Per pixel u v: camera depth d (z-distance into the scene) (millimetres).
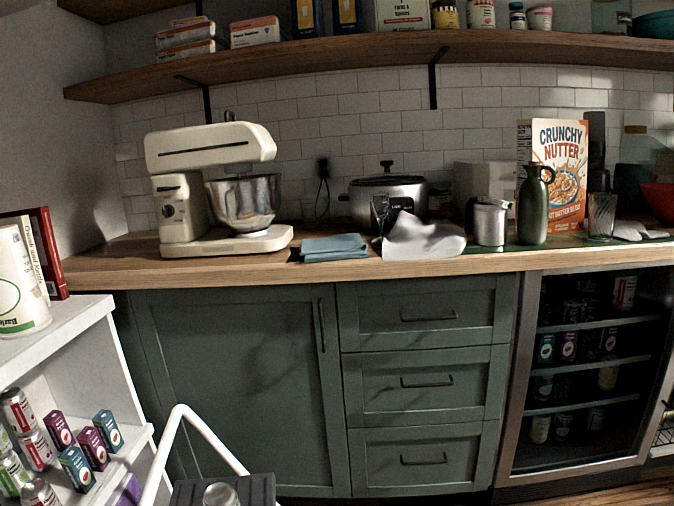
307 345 919
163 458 540
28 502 558
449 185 1248
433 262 796
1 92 820
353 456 1004
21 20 859
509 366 915
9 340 619
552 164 861
